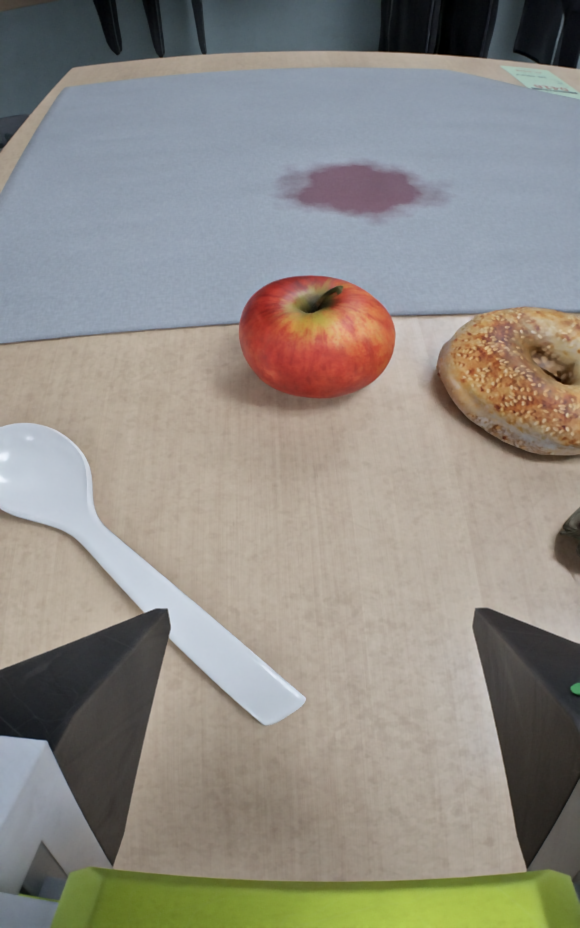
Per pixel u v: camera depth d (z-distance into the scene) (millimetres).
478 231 374
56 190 413
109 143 455
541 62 1589
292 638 241
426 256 358
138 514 271
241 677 226
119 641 105
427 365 315
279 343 259
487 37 1261
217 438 292
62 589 252
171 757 215
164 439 292
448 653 236
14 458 282
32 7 1470
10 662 235
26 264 362
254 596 250
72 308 338
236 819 201
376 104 493
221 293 341
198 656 229
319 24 1661
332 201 392
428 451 287
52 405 305
